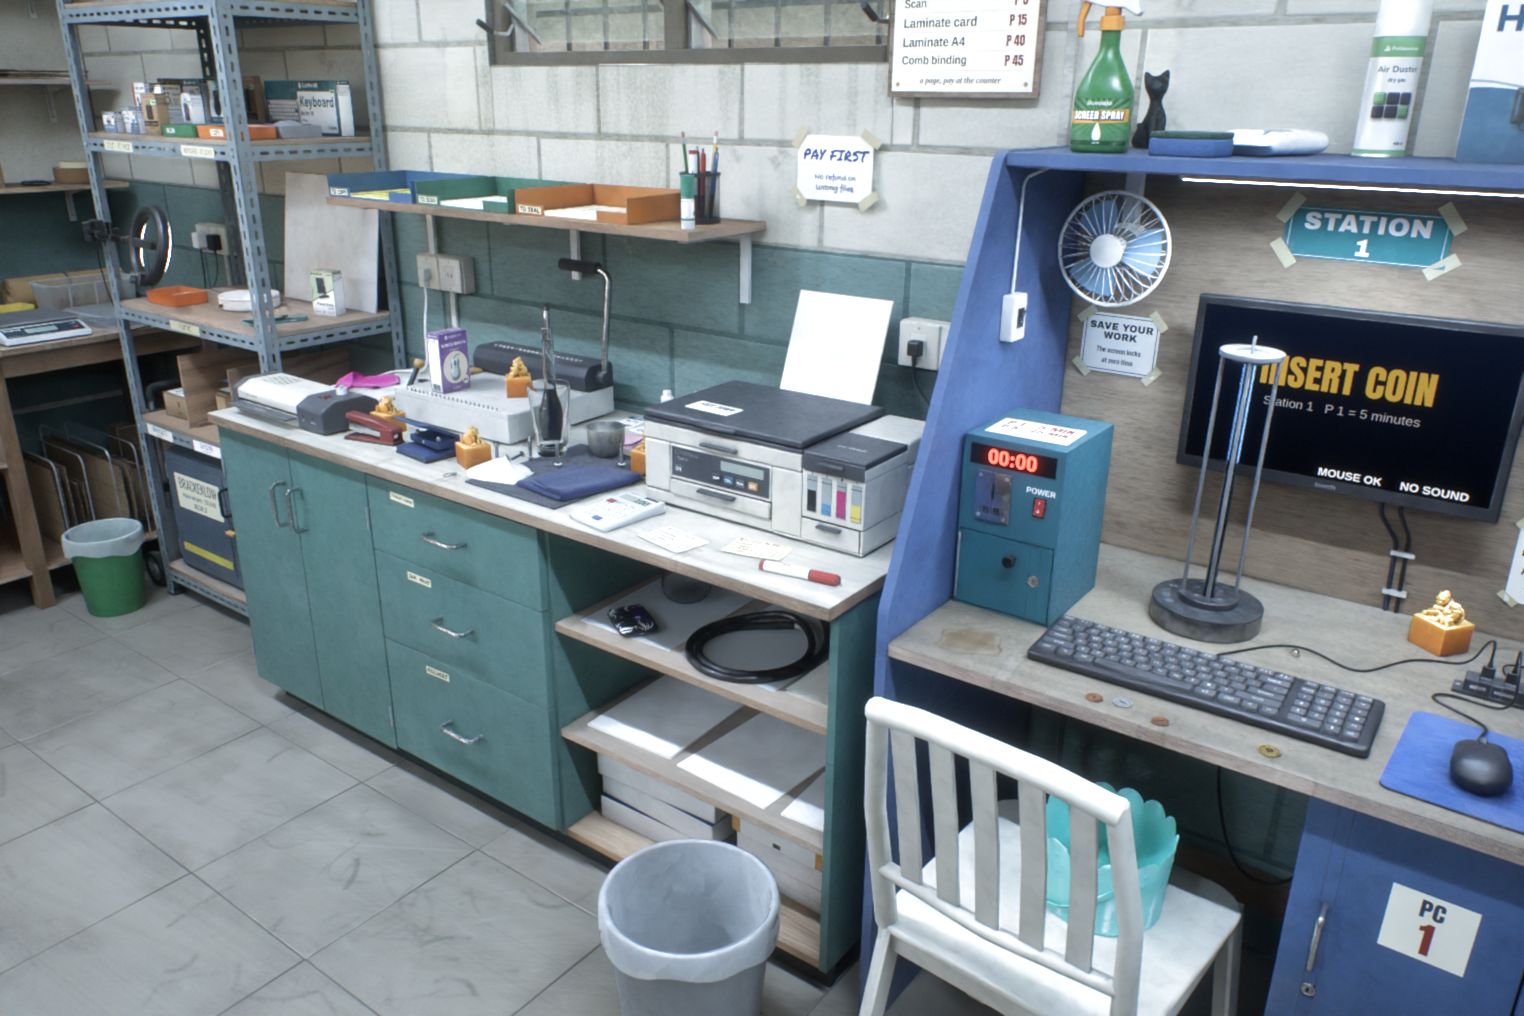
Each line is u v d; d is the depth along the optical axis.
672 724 2.219
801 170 2.206
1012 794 2.248
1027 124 1.927
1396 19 1.481
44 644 3.221
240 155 2.654
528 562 2.096
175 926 2.141
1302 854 1.388
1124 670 1.536
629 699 2.309
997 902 1.345
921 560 1.680
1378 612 1.760
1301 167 1.397
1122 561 1.945
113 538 3.469
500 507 2.074
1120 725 1.457
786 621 2.102
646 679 2.400
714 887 1.920
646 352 2.607
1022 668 1.580
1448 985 1.325
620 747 2.151
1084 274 1.731
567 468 2.243
